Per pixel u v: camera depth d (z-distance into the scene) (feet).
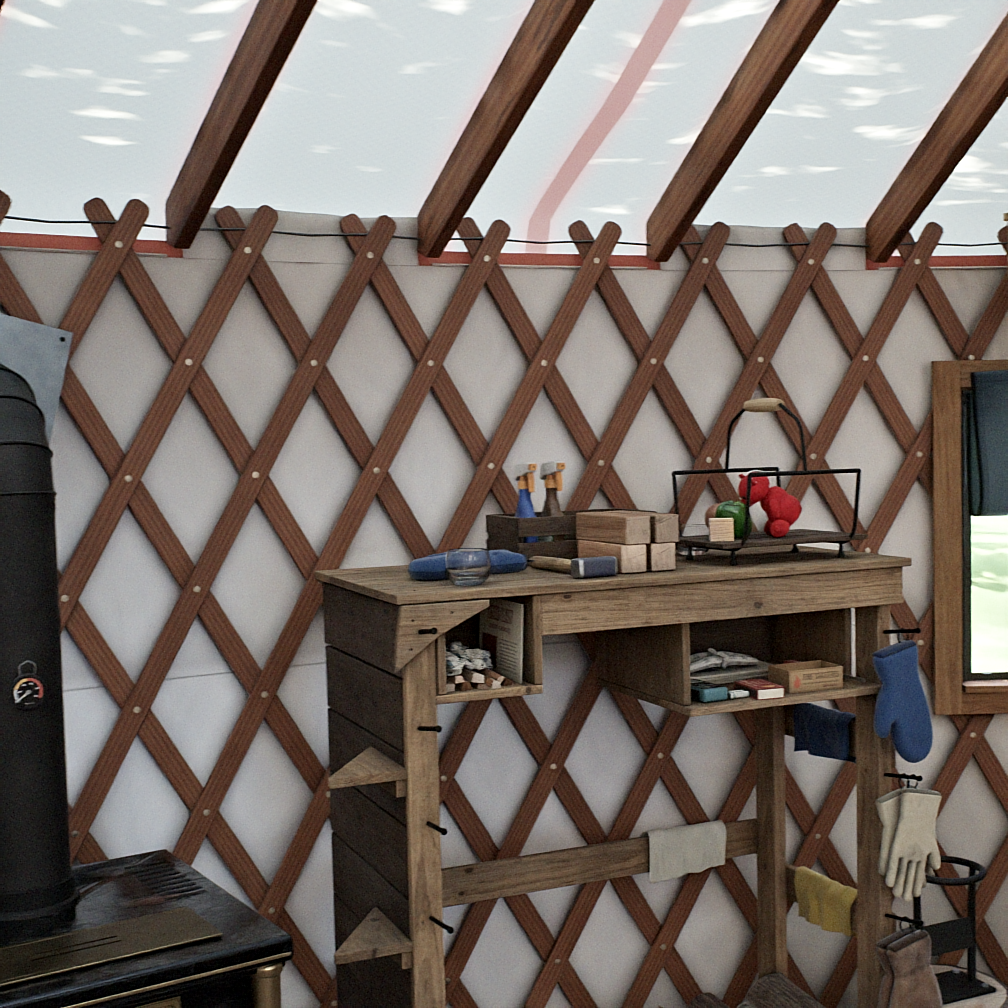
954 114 10.391
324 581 9.962
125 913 7.879
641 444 11.888
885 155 11.077
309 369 10.698
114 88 8.673
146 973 7.025
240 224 10.439
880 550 12.378
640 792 11.897
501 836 11.651
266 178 10.192
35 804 7.860
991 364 12.136
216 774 10.474
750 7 9.106
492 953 11.661
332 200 10.662
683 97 9.958
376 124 9.696
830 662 10.594
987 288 12.343
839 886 10.930
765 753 11.580
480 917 11.480
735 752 12.235
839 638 10.478
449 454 11.338
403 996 8.905
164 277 10.273
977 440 12.114
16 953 7.215
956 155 10.478
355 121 9.605
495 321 11.434
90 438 9.933
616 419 11.675
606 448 11.661
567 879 11.040
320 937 11.049
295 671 10.872
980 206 11.985
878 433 12.322
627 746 11.972
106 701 10.150
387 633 8.869
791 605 9.736
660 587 9.291
